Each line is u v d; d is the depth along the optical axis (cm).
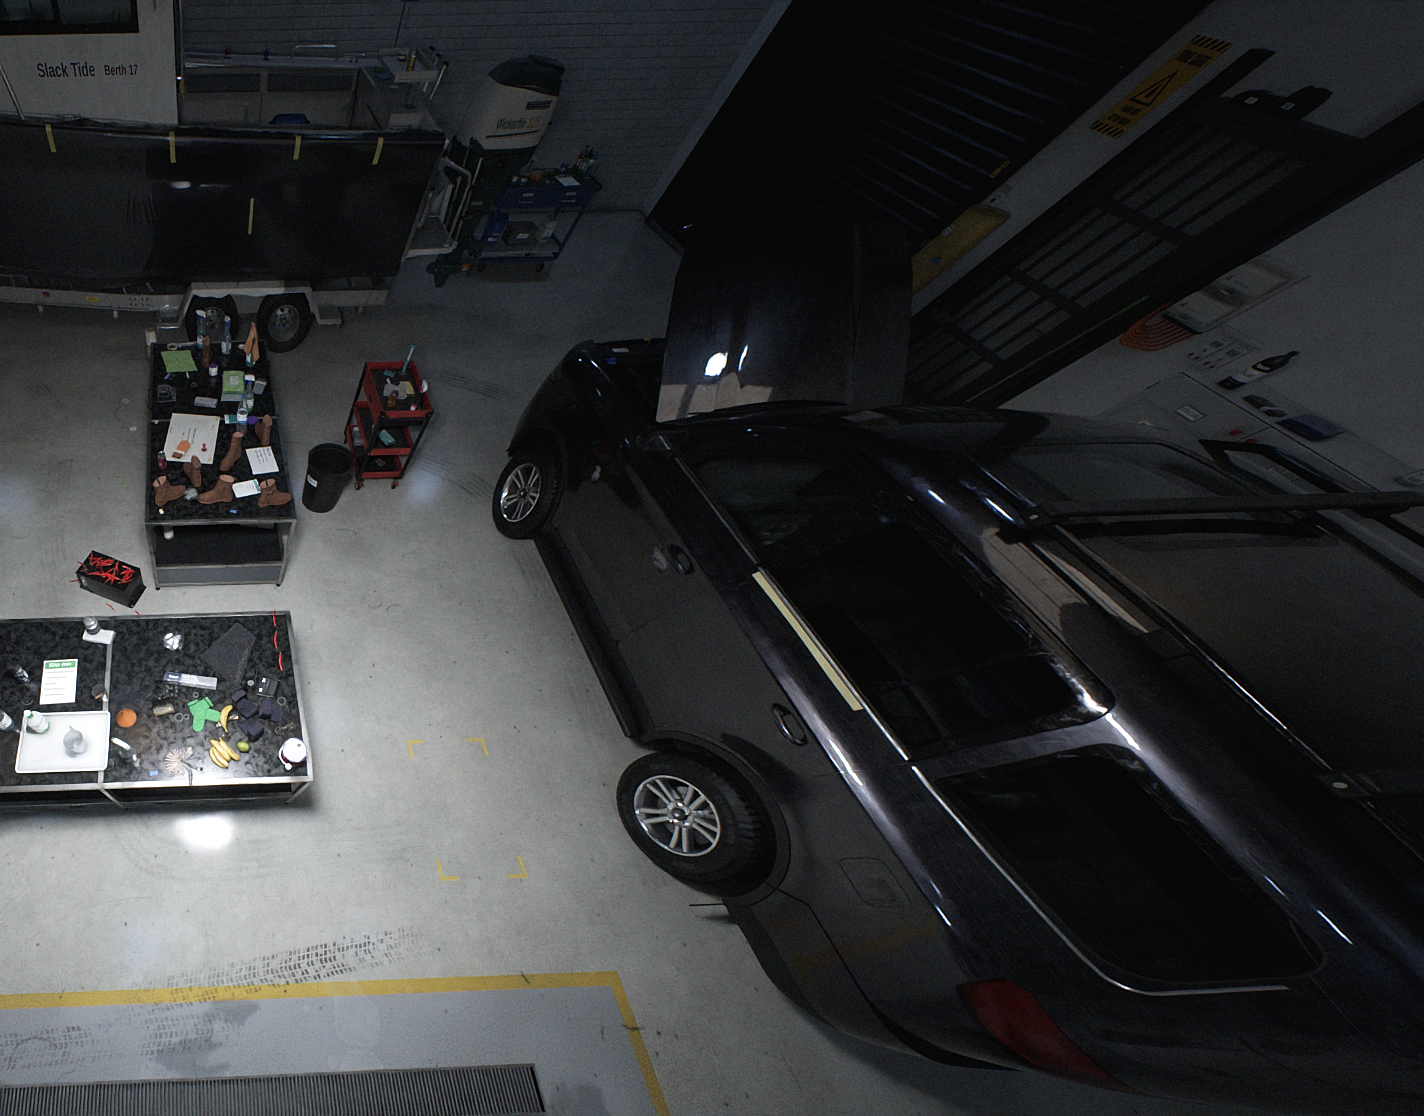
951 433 197.1
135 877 293.5
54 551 415.6
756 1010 260.4
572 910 283.6
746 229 271.5
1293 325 296.5
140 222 433.7
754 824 233.1
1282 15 296.7
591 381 318.4
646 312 588.8
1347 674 137.8
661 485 271.4
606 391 308.3
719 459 250.1
